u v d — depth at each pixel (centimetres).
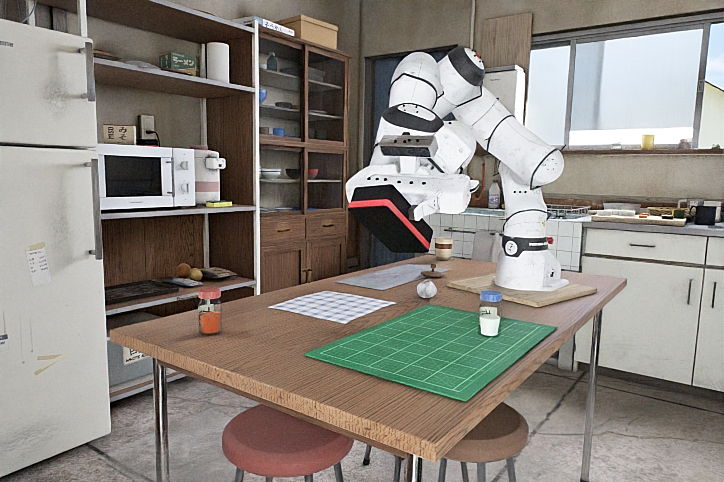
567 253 268.2
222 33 255.6
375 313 118.4
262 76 293.9
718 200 278.2
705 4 273.4
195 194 257.5
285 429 117.5
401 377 80.2
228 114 279.7
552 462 187.6
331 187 344.7
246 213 279.0
